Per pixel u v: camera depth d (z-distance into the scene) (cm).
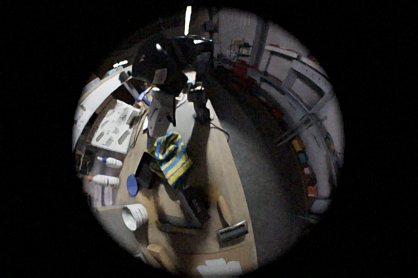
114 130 25.4
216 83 242.8
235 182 23.9
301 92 51.8
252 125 142.4
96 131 13.4
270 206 71.6
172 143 30.9
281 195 75.5
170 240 12.4
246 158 113.7
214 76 290.6
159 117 12.0
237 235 11.8
